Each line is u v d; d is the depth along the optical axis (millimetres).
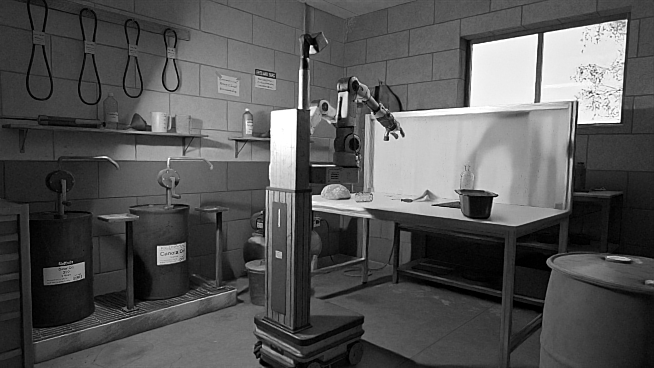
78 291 2354
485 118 2837
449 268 3521
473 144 2905
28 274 1651
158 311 2571
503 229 1884
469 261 3650
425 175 3180
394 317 2825
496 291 3003
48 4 2504
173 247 2744
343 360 2099
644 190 2814
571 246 2793
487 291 3055
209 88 3348
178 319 2673
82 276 2373
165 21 3052
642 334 1116
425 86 3865
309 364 1932
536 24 3264
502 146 2773
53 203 2606
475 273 3298
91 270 2461
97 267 2818
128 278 2515
